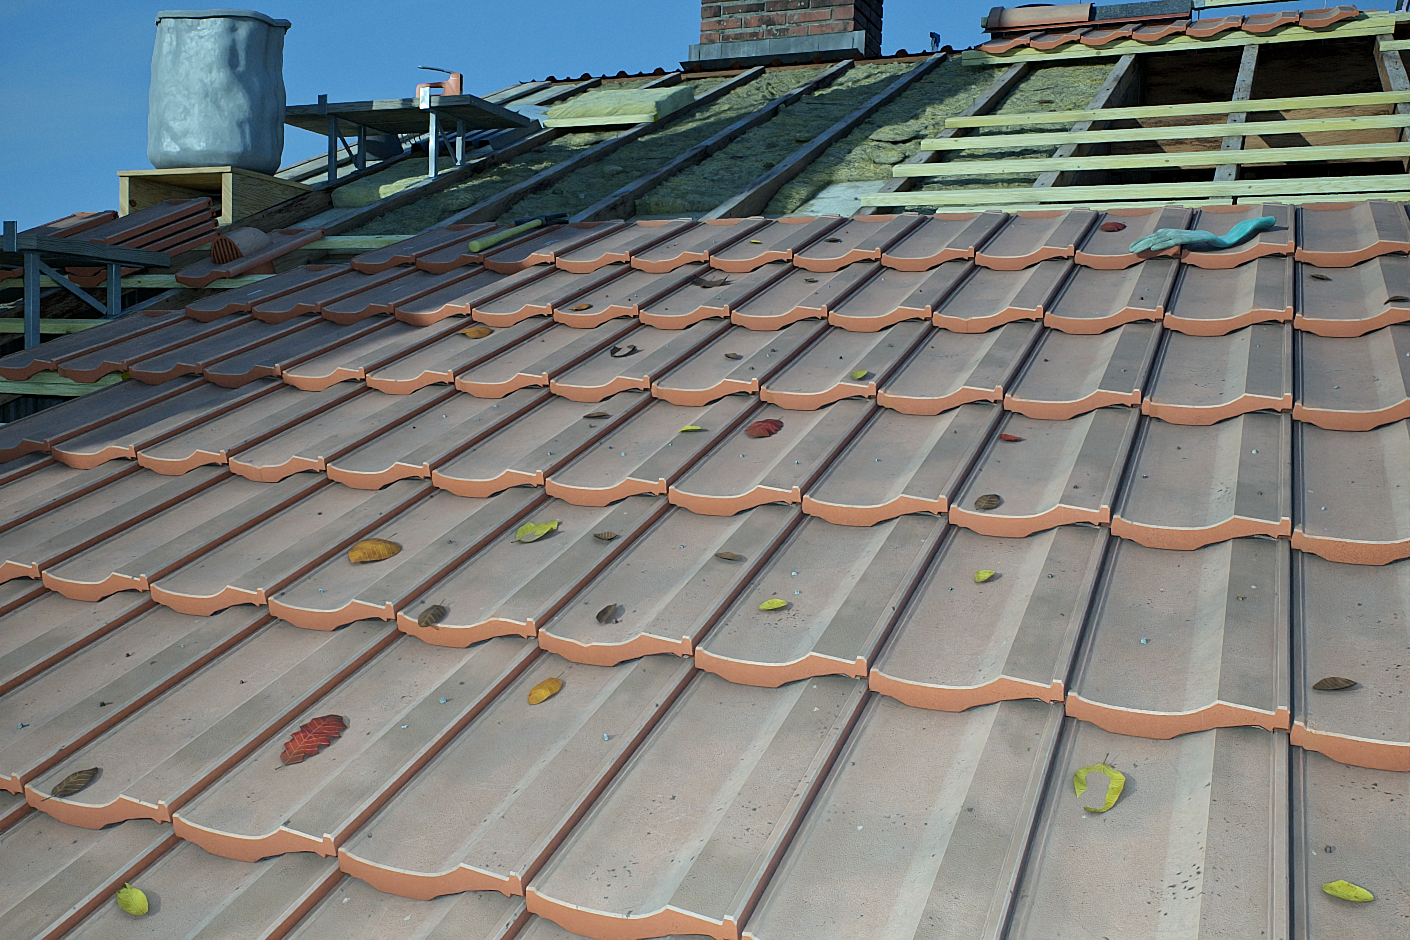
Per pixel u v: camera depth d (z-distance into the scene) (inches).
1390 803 43.91
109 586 68.83
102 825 51.21
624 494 71.85
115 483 83.91
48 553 72.25
